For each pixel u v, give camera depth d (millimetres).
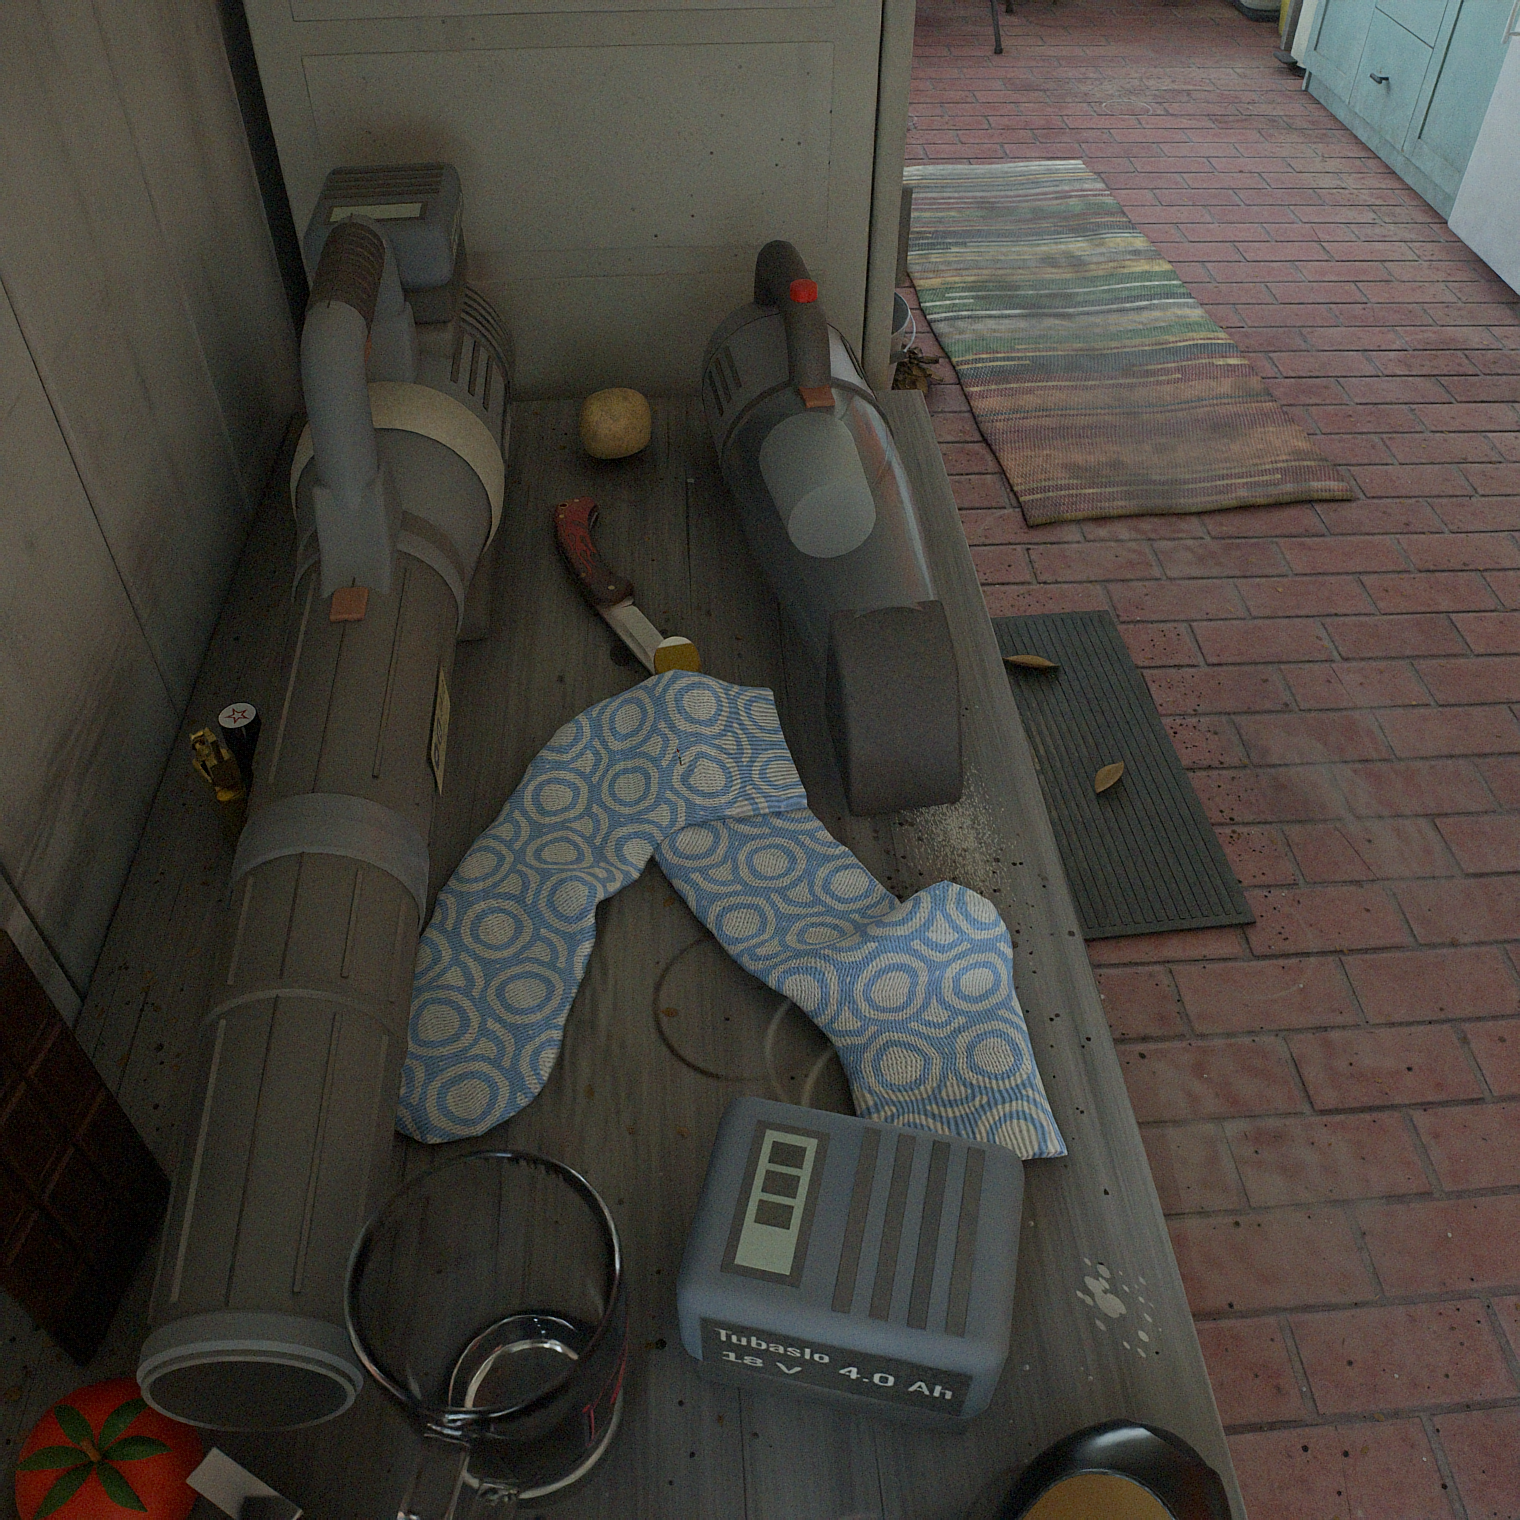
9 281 544
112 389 642
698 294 943
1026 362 2608
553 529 839
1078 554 2162
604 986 590
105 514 631
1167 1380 468
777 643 759
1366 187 3300
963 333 2687
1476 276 2938
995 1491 442
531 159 868
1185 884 1658
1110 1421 422
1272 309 2801
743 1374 454
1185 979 1562
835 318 966
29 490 556
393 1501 438
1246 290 2864
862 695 640
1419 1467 1172
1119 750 1828
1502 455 2396
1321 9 3644
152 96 699
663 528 840
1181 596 2085
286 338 935
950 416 2470
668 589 795
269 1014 454
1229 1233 1335
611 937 610
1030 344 2663
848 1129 454
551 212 894
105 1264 467
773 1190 437
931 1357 404
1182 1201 1361
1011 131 3543
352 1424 456
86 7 618
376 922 498
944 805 669
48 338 576
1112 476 2317
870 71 844
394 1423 457
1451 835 1724
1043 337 2685
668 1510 437
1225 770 1813
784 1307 411
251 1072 439
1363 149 3491
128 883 631
